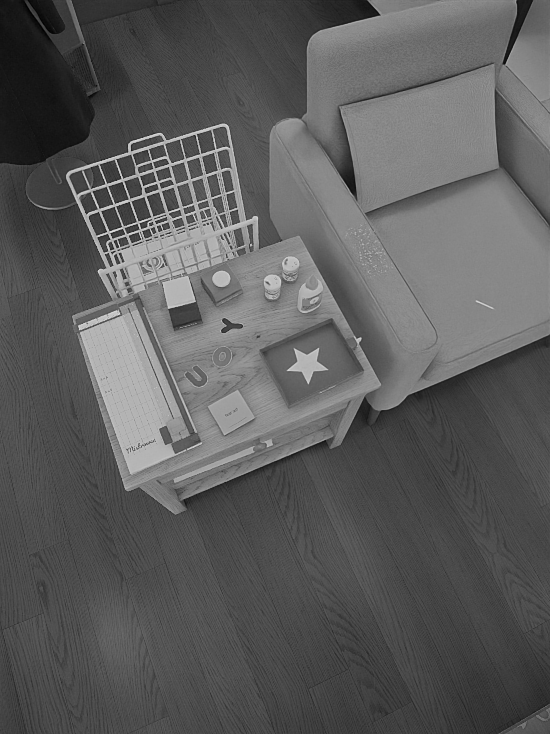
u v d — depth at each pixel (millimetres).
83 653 1421
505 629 1450
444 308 1360
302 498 1600
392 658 1421
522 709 1367
